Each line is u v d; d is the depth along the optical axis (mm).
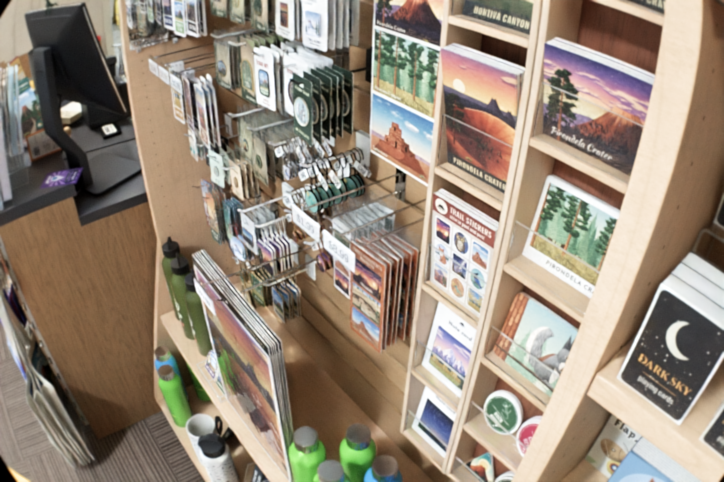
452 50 539
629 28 430
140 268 1506
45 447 1599
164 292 1536
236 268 1676
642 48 427
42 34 1118
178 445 1715
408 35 647
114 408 1676
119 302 1508
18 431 1620
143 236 1464
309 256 1246
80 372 1517
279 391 911
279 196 1259
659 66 245
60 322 1394
